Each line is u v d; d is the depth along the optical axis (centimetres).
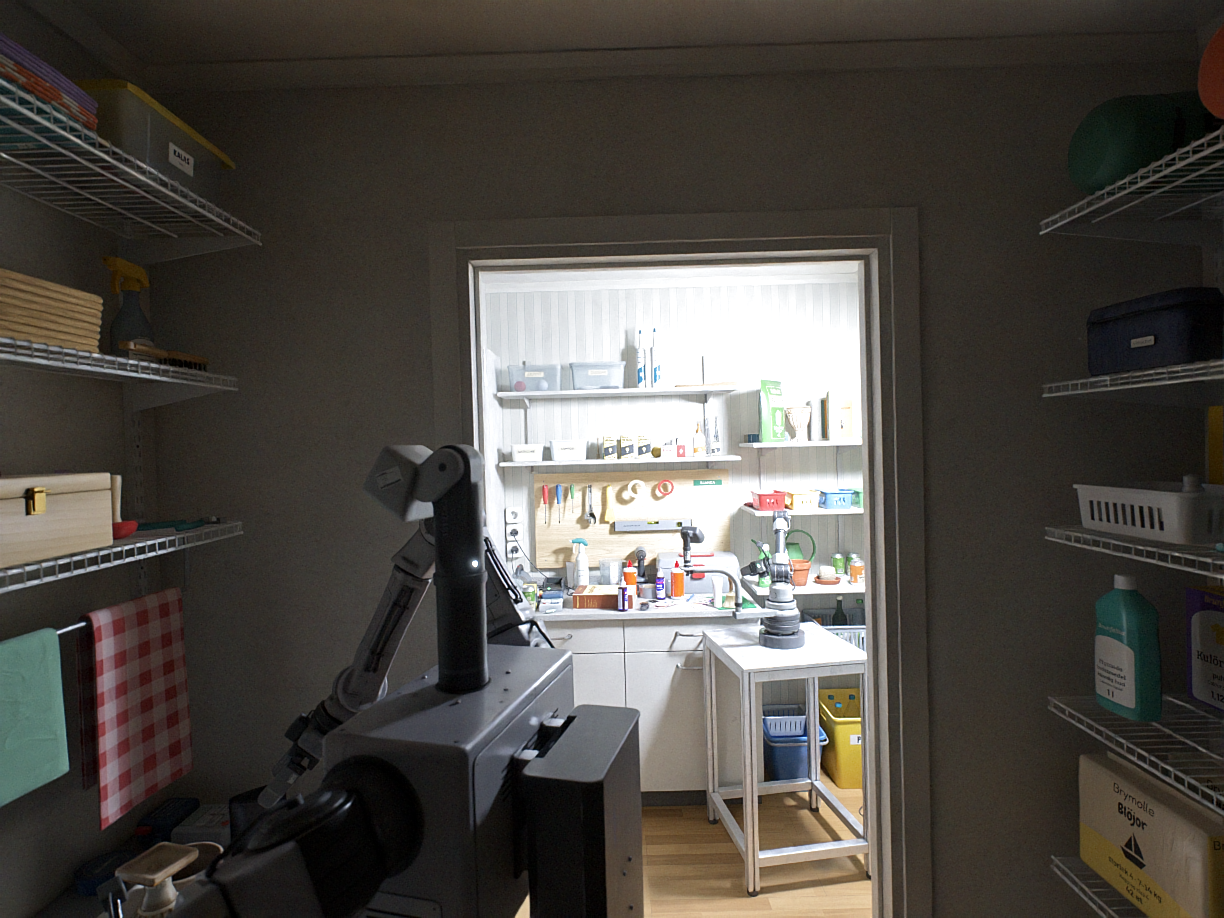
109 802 111.3
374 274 148.2
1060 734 148.9
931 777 149.2
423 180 147.8
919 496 147.1
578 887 69.4
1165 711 141.7
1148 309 118.9
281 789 109.7
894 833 149.4
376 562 149.2
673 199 147.6
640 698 294.3
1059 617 148.5
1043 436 147.9
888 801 149.9
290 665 149.7
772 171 147.3
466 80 146.2
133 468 139.8
